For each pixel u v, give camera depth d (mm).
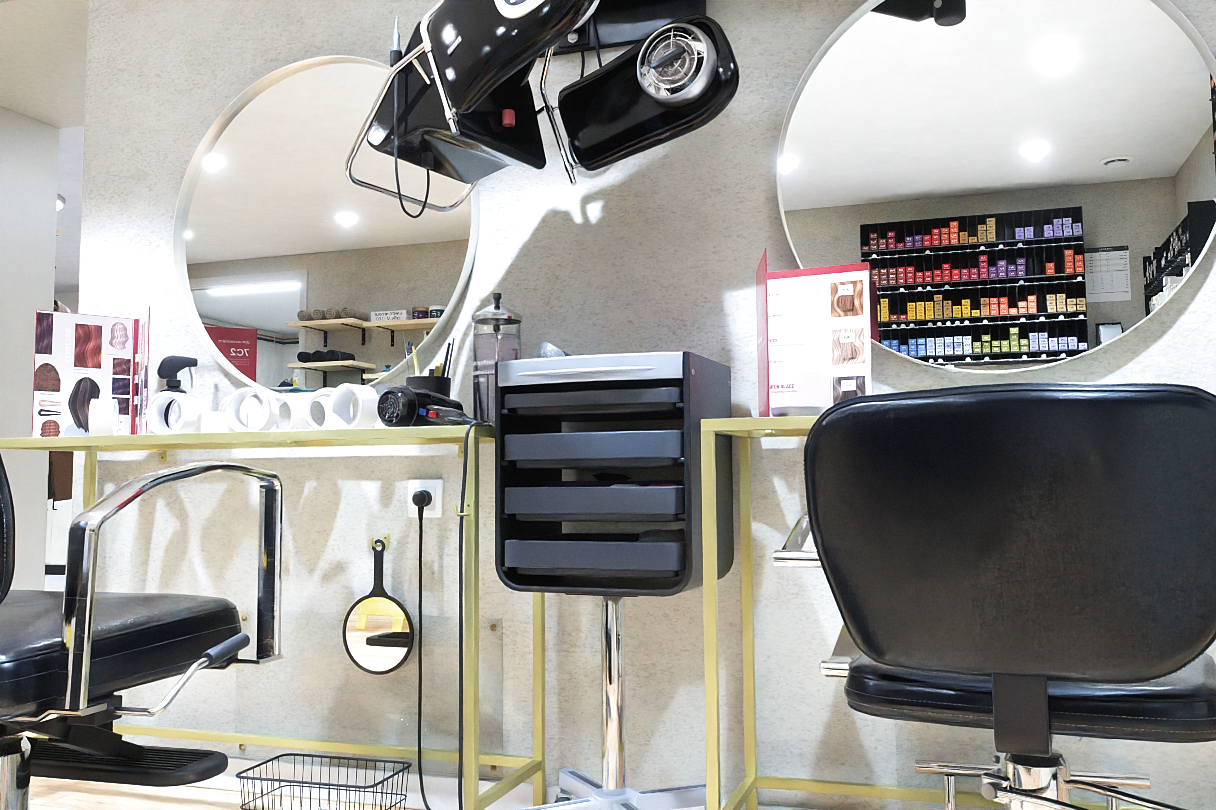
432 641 2273
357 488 2360
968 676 1307
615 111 2026
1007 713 1222
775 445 2069
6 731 1456
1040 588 1198
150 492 2540
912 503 1256
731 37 2160
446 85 1725
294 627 2385
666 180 2182
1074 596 1187
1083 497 1175
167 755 1683
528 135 1991
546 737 2174
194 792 2384
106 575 2563
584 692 2156
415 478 2315
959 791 1891
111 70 2677
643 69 1992
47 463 3714
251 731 2400
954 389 1240
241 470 1618
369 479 2352
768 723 2033
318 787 2188
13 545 1270
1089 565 1179
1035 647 1207
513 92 1989
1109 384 1178
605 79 2045
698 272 2145
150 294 2584
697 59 1959
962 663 1245
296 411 2235
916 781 1940
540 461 1900
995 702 1229
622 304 2192
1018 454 1195
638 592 1804
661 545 1786
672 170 2180
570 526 2192
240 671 2421
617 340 2190
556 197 2258
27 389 3645
